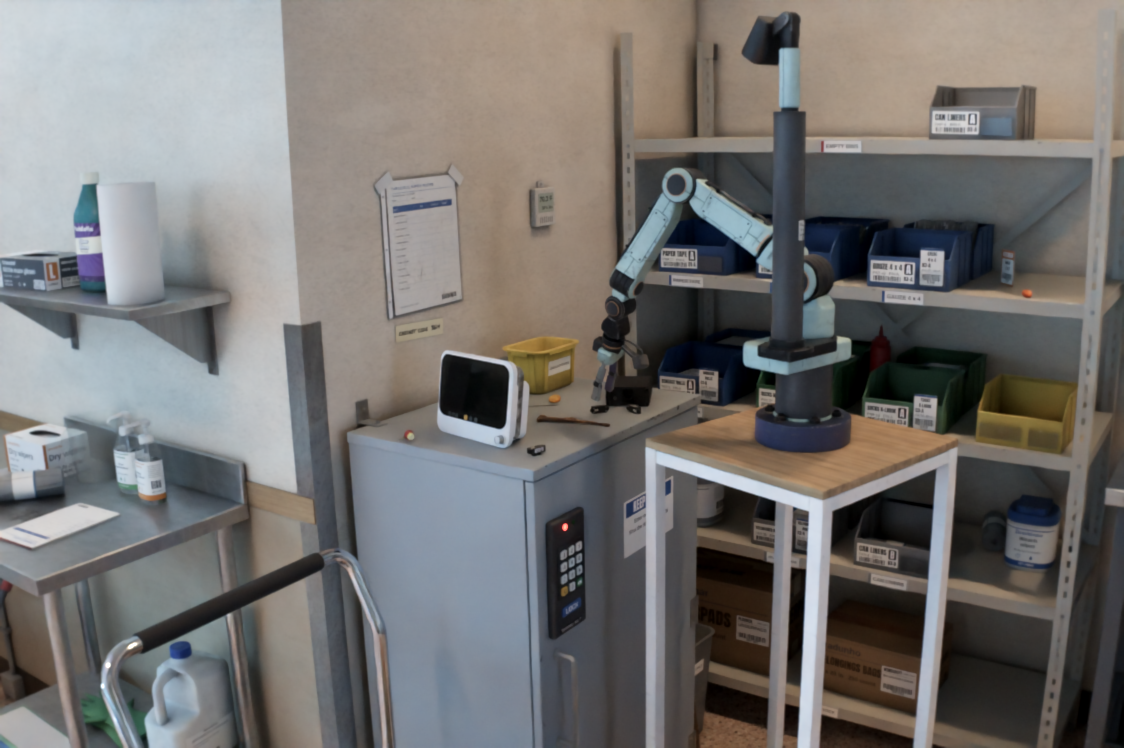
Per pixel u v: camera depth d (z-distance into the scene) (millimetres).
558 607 1944
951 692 2813
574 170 2716
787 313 1730
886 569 2642
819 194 3043
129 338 2385
